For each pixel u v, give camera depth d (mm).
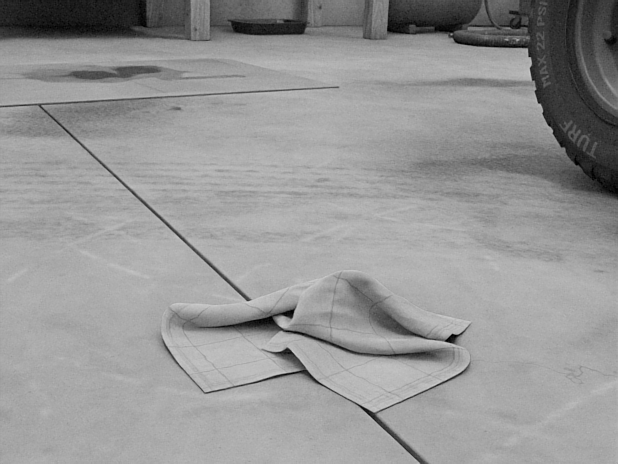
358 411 531
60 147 1210
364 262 793
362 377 572
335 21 3601
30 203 939
